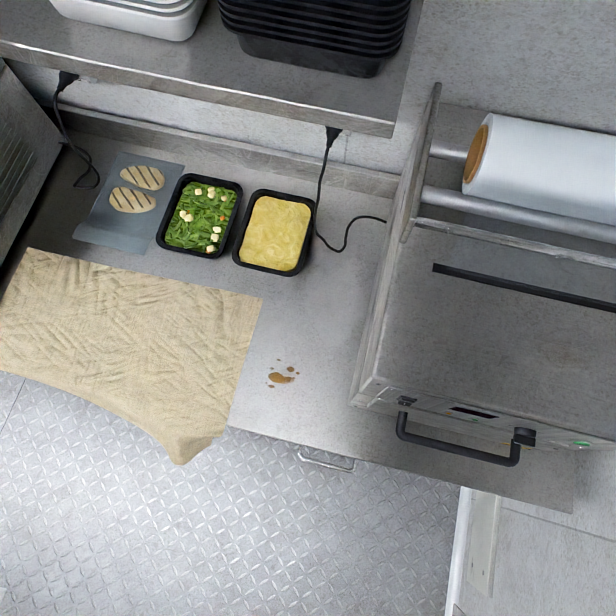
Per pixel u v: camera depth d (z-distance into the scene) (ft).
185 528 5.641
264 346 3.381
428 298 2.114
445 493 5.789
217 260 3.608
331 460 5.915
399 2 1.468
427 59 2.590
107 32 1.899
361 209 3.765
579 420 1.936
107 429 6.026
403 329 2.065
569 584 3.389
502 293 2.124
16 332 3.401
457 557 5.541
